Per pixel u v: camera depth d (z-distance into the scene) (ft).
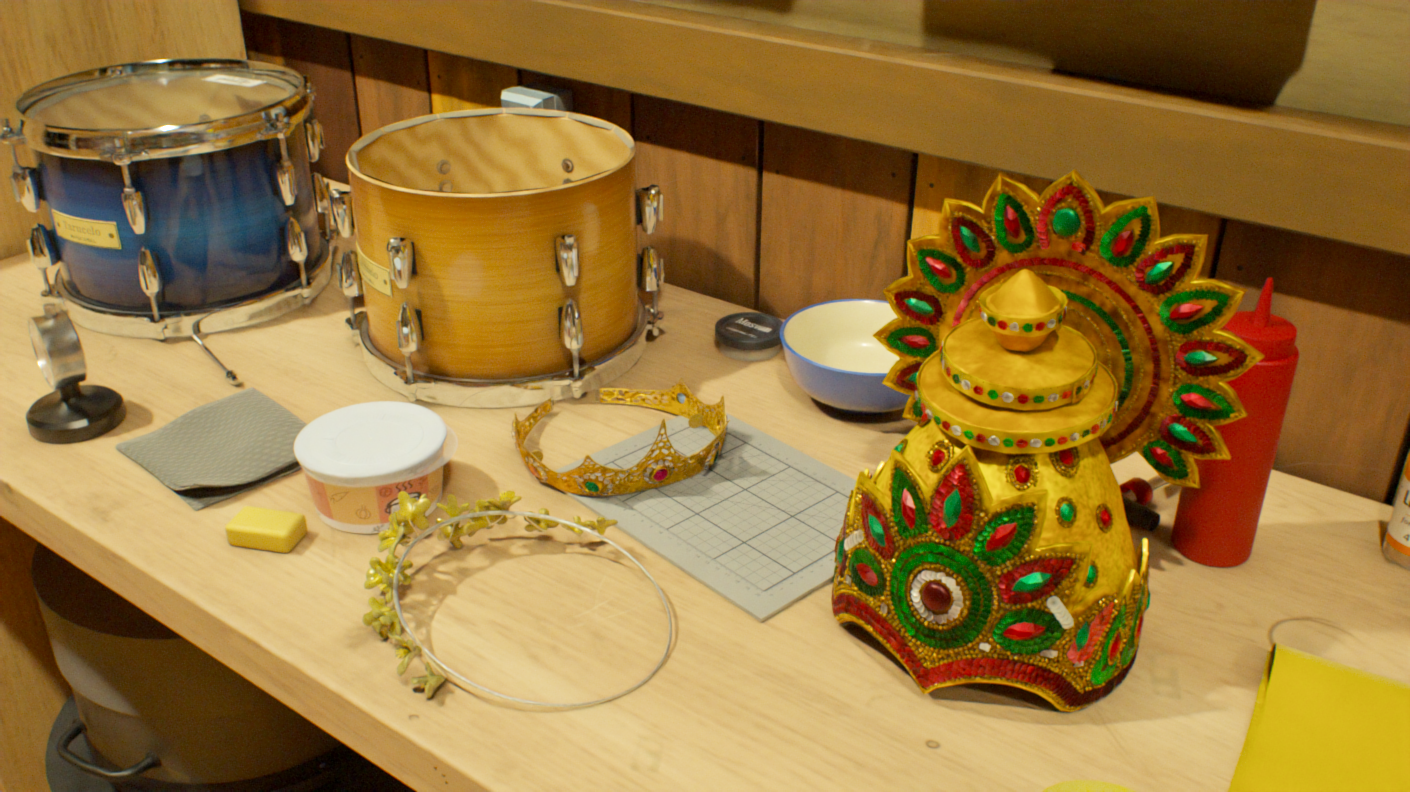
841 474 3.270
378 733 2.514
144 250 3.809
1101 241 2.488
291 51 5.215
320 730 4.503
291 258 4.082
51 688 5.148
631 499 3.161
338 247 4.661
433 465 3.054
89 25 4.589
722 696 2.548
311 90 4.290
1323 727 2.442
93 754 4.598
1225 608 2.808
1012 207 2.552
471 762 2.384
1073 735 2.456
